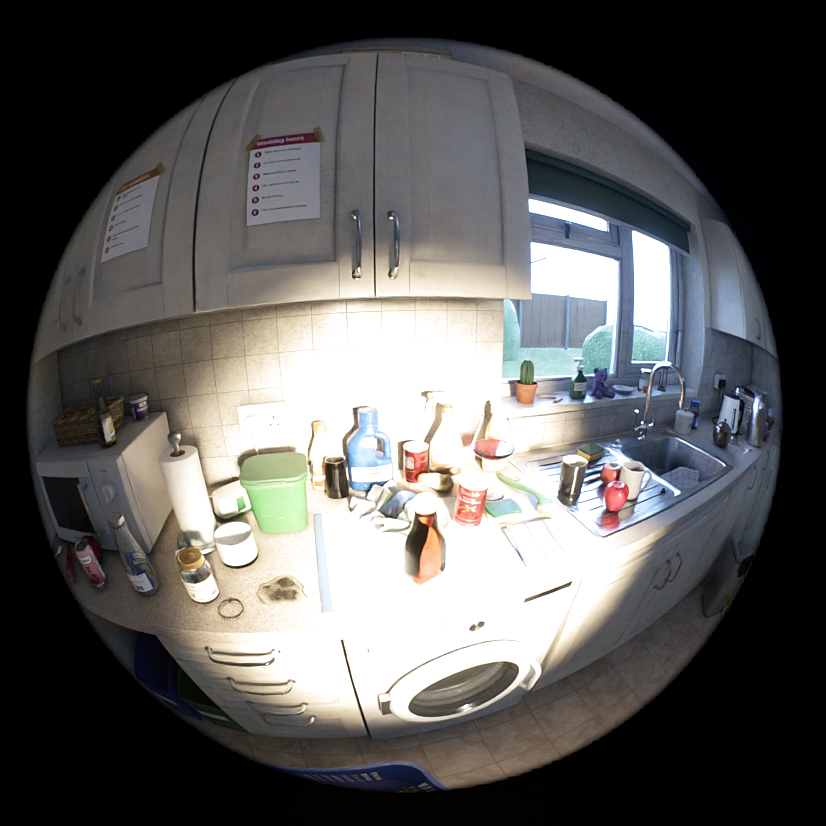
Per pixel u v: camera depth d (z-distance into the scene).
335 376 1.048
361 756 0.813
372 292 0.704
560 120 0.937
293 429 1.063
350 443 1.005
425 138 0.620
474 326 1.108
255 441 0.994
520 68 0.703
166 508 0.833
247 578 0.672
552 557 0.723
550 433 1.309
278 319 0.958
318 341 1.006
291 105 0.519
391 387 1.101
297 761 0.714
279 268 0.643
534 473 1.121
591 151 1.007
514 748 0.794
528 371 1.283
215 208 0.565
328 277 0.673
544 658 0.926
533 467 1.174
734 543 1.086
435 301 1.054
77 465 0.559
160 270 0.577
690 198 1.191
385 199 0.648
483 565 0.725
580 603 0.813
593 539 0.772
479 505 0.837
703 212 1.245
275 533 0.837
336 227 0.647
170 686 0.720
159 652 1.026
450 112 0.605
